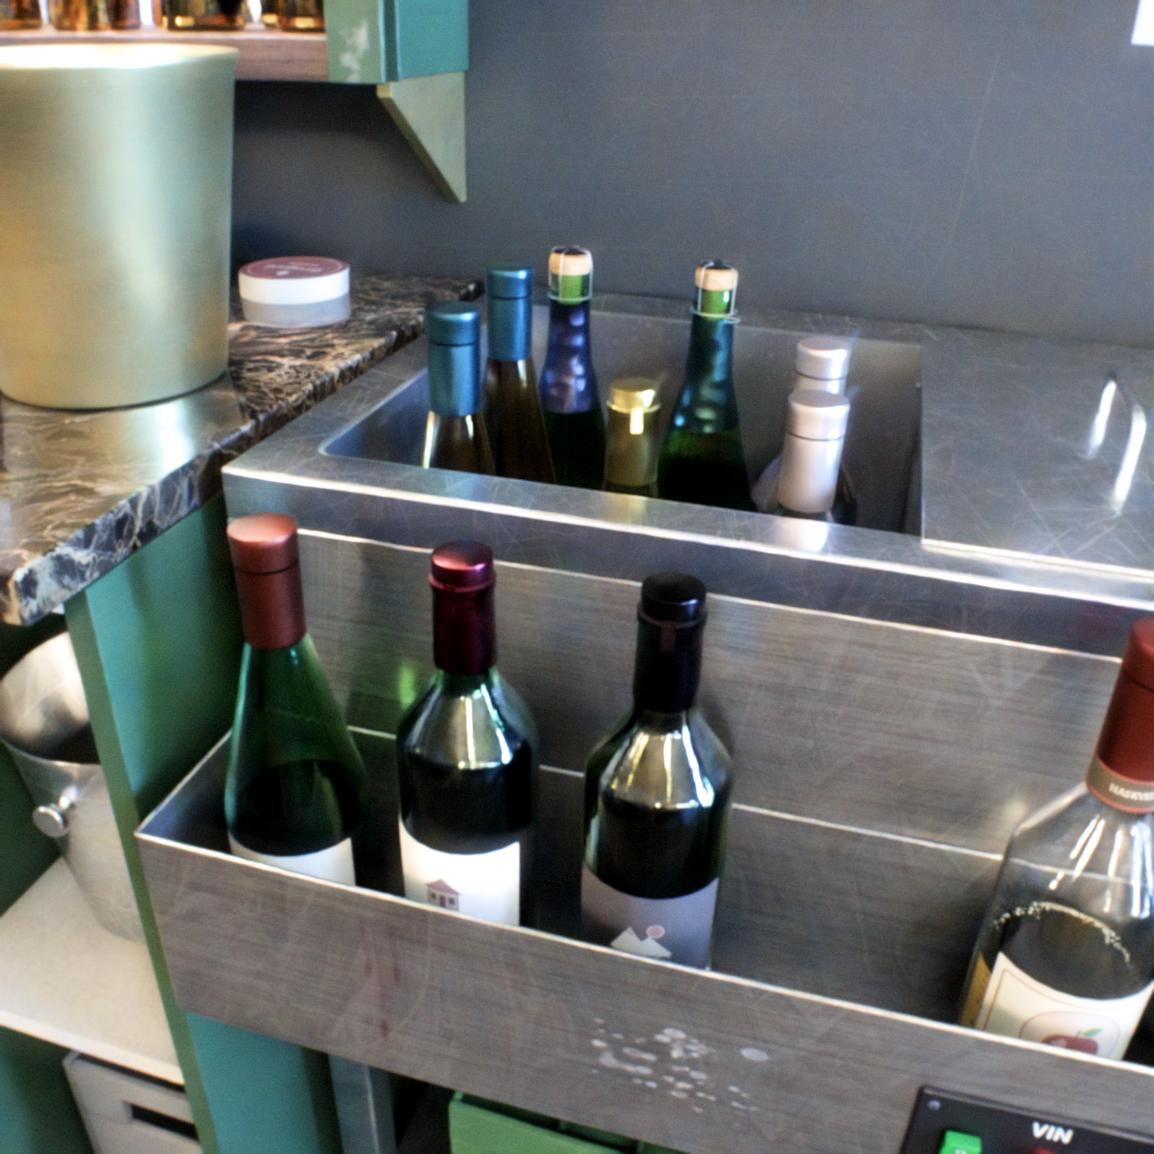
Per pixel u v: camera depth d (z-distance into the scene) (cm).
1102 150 80.8
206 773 62.0
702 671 56.4
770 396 89.1
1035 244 85.3
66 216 59.6
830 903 60.7
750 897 62.2
